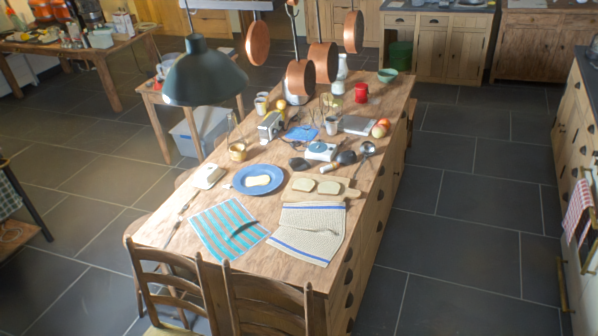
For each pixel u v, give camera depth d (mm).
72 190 3783
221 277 1830
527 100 4455
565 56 4398
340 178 2091
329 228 1830
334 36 6168
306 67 1687
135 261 1837
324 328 1765
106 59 6509
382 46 4933
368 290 2658
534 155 3667
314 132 2497
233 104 4926
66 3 4800
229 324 2060
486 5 4414
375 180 2136
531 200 3211
